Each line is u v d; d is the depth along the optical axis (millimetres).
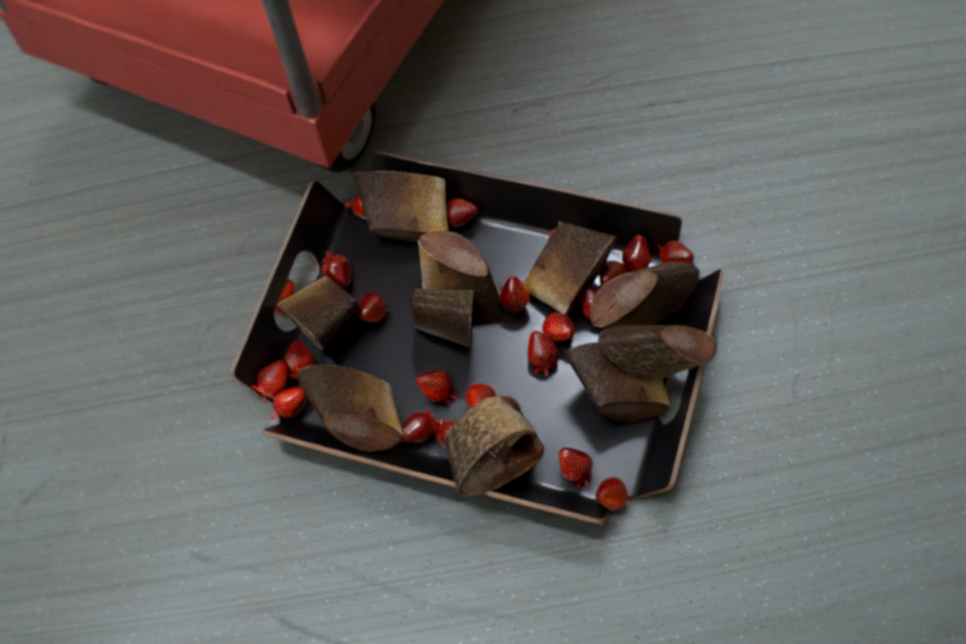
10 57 1470
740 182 1283
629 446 1155
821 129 1305
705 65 1358
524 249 1262
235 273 1288
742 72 1349
